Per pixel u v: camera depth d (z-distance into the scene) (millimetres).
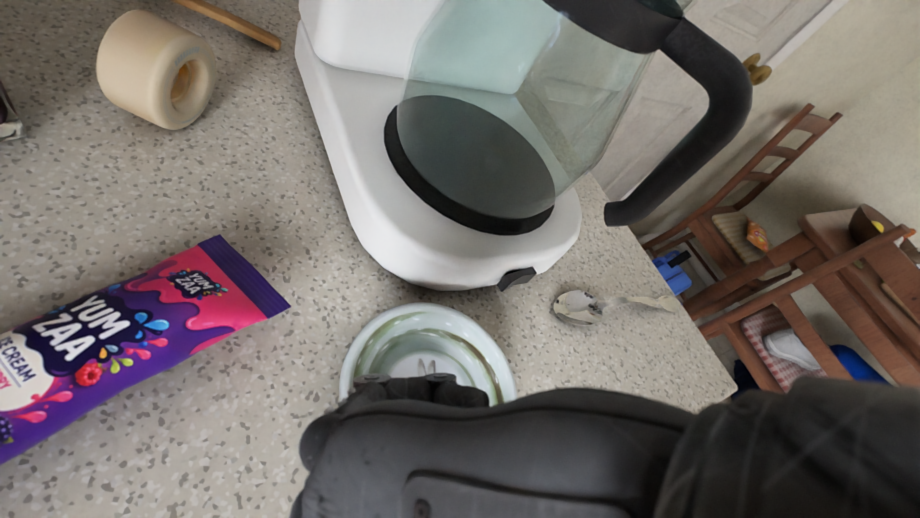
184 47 214
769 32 995
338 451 83
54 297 174
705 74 184
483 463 68
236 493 163
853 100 1605
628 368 299
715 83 183
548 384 260
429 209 243
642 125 1144
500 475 65
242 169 253
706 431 54
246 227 232
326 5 249
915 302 866
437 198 247
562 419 67
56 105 224
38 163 202
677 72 990
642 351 316
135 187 217
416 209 238
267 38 322
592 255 359
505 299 285
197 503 157
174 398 172
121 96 213
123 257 195
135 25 205
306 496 86
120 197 210
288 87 313
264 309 186
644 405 68
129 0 293
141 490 152
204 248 199
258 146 268
